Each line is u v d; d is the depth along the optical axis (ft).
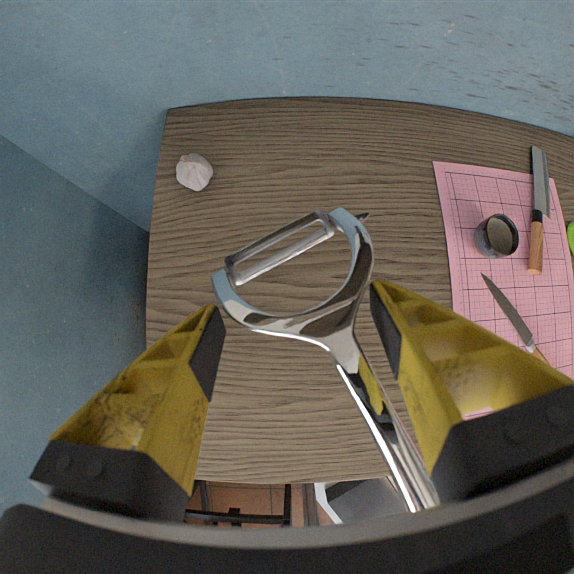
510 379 0.188
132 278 3.389
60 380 1.990
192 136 1.449
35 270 1.794
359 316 1.302
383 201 1.370
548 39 0.784
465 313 1.278
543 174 1.356
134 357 3.329
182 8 0.845
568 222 1.333
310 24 0.980
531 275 1.290
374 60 1.176
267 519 2.488
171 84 1.297
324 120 1.440
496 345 0.198
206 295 1.333
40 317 1.834
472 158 1.395
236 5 0.867
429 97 1.400
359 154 1.407
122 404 0.213
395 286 0.317
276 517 2.516
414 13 0.863
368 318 1.299
